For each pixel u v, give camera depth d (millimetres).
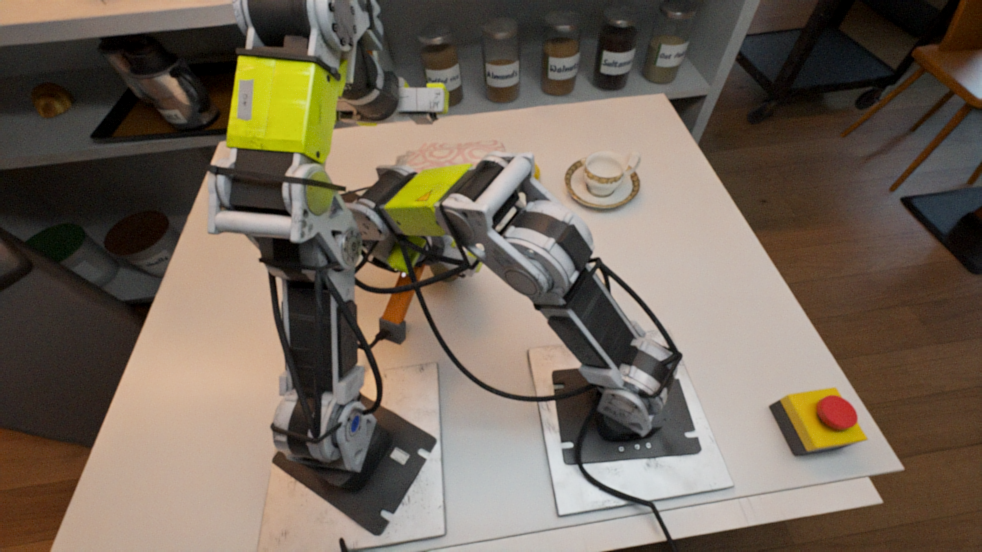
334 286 362
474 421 578
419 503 508
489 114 992
